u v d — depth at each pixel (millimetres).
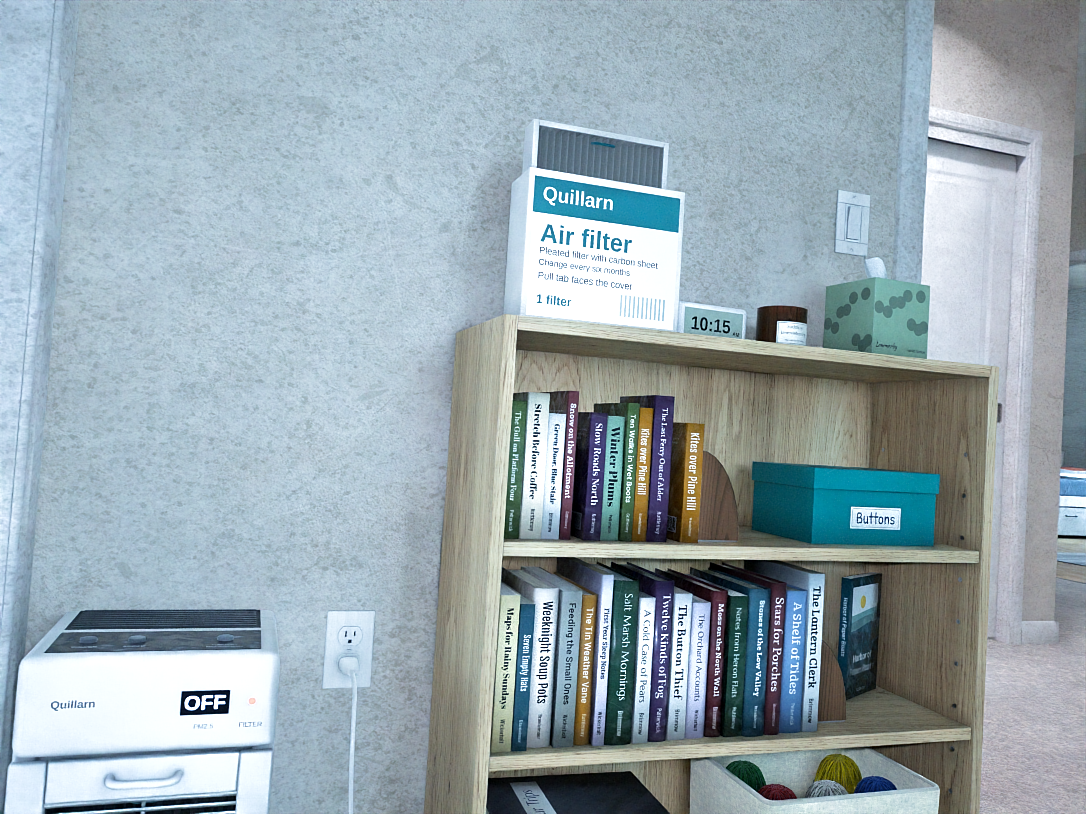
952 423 1366
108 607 1178
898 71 1612
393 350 1306
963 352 3508
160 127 1208
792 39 1539
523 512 1097
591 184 1200
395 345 1307
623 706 1123
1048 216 3591
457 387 1282
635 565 1272
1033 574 3537
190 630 1052
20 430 1046
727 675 1179
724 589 1197
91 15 1182
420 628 1313
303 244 1267
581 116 1409
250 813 964
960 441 1348
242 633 1050
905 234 1592
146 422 1197
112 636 999
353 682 1195
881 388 1527
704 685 1171
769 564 1324
